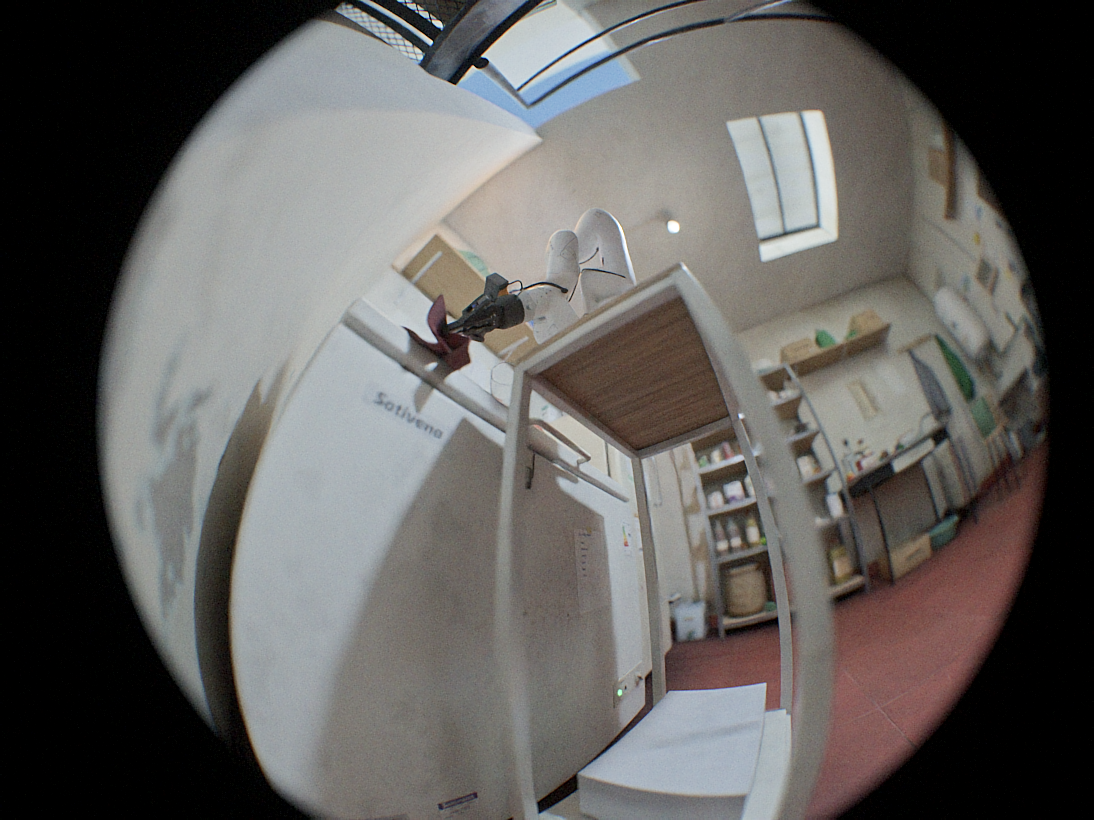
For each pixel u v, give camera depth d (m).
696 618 1.378
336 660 0.123
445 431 0.377
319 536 0.175
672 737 0.186
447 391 0.412
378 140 0.098
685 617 1.419
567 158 1.274
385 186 0.200
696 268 1.994
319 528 0.178
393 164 0.162
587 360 0.452
